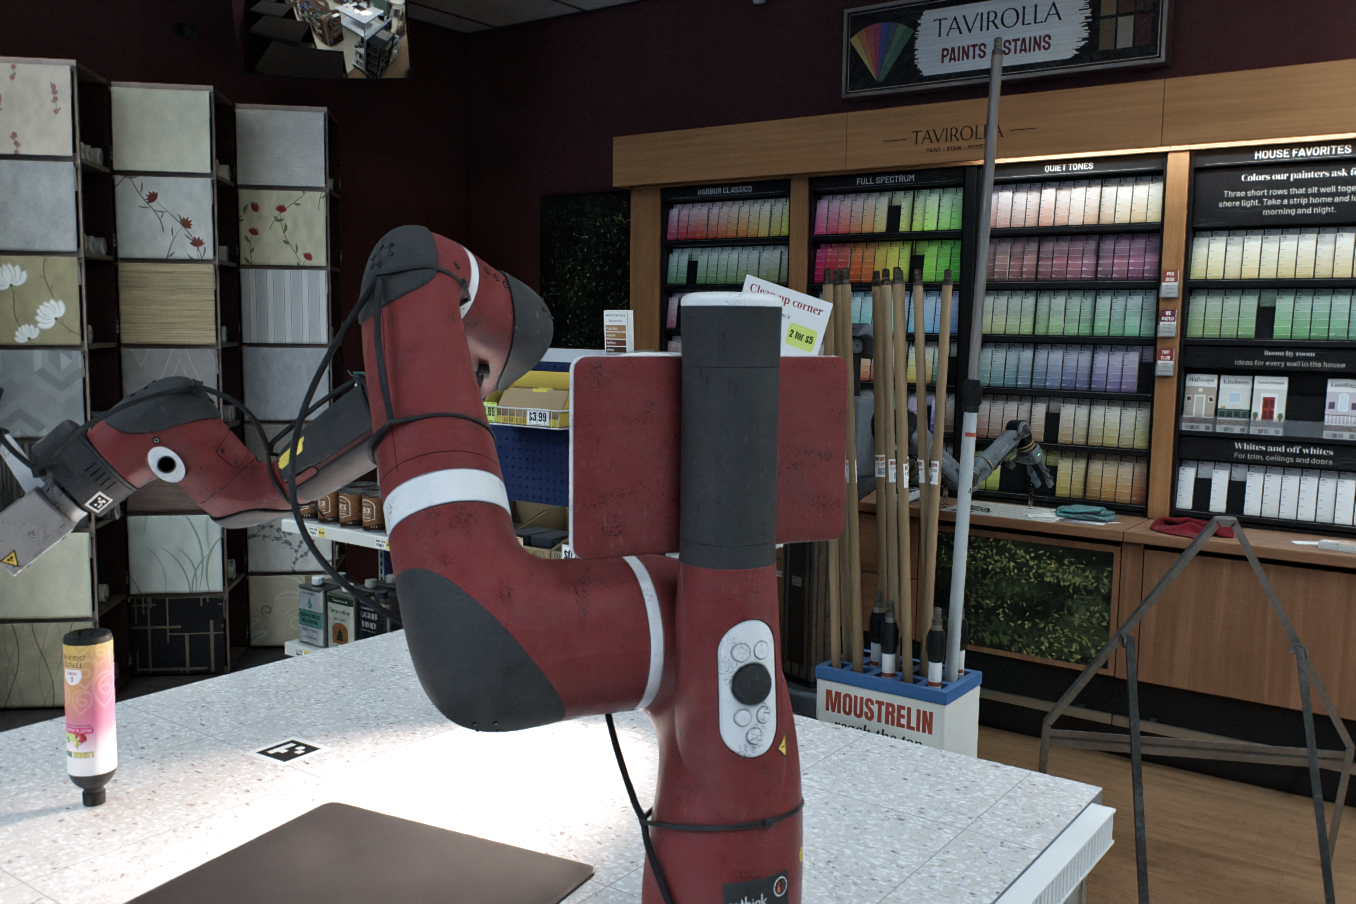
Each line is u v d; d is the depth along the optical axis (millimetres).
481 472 1001
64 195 3828
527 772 1533
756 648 937
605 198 5779
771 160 4825
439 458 990
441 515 965
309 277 4636
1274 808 3610
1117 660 3986
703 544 934
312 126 4577
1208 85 3835
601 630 945
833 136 4650
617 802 1441
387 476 1004
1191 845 3342
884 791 1487
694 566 940
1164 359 4092
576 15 5820
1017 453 4164
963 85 4602
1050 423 4412
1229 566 3752
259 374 4646
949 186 4629
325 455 1322
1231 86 3795
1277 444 3944
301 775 1512
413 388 1027
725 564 929
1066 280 4307
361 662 2014
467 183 6357
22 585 3936
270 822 1370
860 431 3845
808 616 3904
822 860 1292
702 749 943
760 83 5231
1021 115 4204
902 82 4743
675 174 5115
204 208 4224
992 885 1240
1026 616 4160
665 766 978
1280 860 3255
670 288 5364
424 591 940
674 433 952
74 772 1388
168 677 4374
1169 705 3926
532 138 6055
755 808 939
